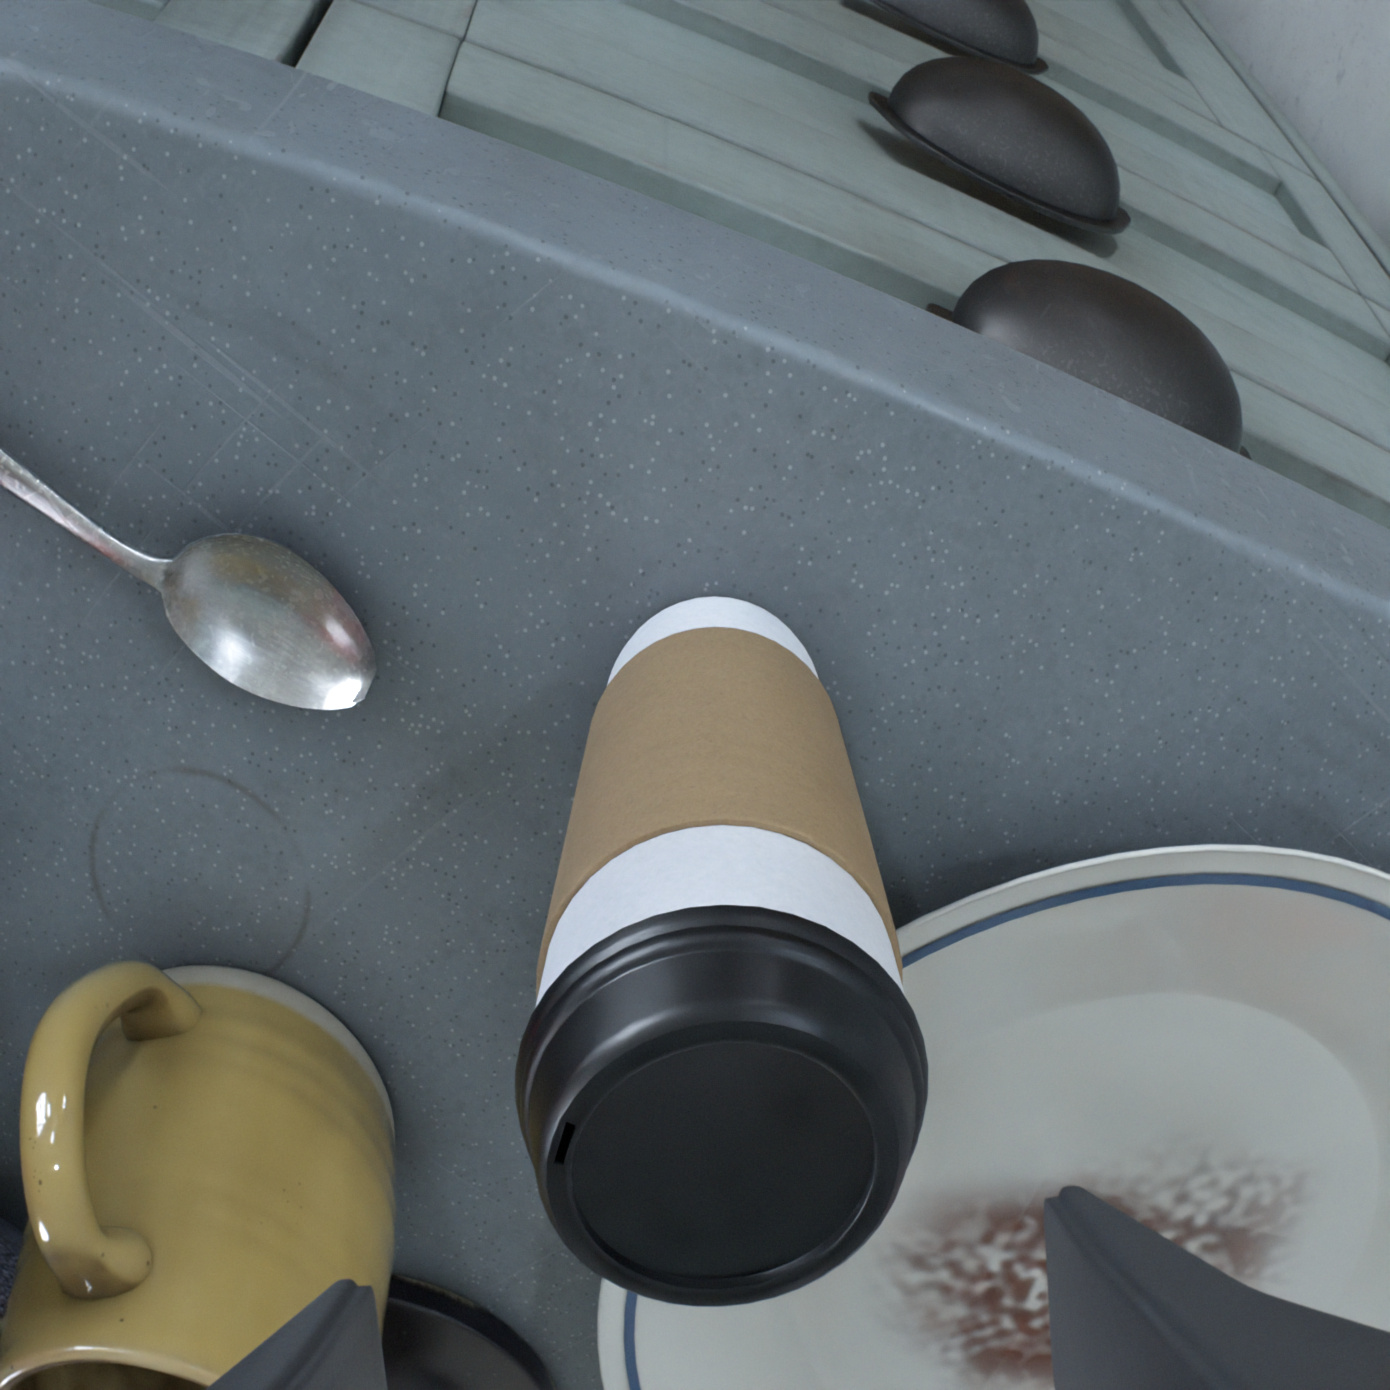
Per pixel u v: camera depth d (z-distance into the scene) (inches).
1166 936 14.27
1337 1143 16.05
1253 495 13.81
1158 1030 15.23
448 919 14.88
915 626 13.46
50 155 11.52
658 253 12.58
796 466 12.79
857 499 12.92
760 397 12.52
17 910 14.89
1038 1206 16.35
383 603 13.36
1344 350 24.86
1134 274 21.81
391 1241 14.88
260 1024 14.55
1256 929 14.17
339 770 14.12
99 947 15.09
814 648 13.56
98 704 13.81
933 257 19.14
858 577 13.25
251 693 13.76
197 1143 13.43
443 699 13.79
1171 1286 3.57
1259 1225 16.60
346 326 12.24
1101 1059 15.40
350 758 14.06
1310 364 22.36
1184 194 26.10
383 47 17.73
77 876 14.69
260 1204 13.30
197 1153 13.35
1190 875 13.49
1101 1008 15.09
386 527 13.04
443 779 14.16
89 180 11.63
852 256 18.43
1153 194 25.25
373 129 12.40
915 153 22.87
